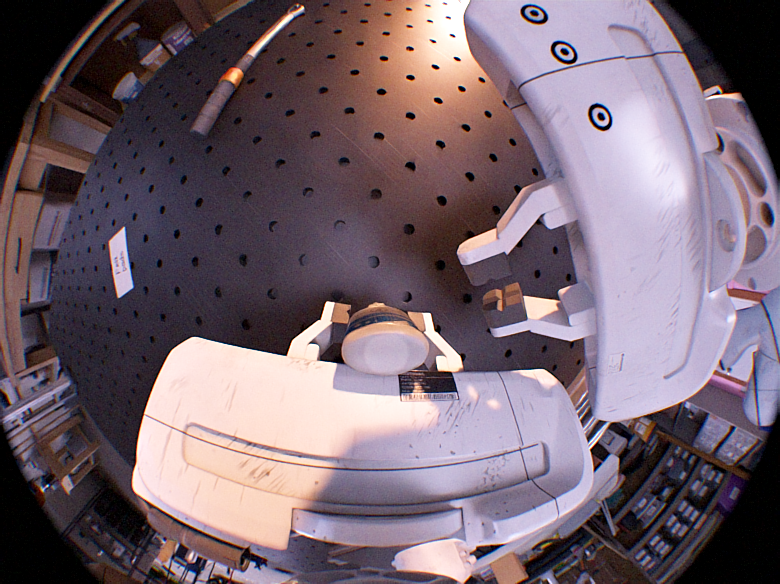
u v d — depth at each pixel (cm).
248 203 20.2
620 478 93.1
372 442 6.5
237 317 21.7
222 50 14.8
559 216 5.5
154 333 20.1
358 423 6.9
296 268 21.9
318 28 16.7
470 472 6.1
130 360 19.7
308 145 20.2
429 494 5.4
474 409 7.9
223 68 15.8
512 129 22.5
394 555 26.4
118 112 22.3
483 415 7.7
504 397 8.4
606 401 6.8
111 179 15.0
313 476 5.4
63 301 14.3
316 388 7.6
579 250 7.3
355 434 6.6
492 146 22.5
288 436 6.0
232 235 20.5
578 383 28.1
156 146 16.3
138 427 20.9
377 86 19.8
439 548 24.9
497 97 21.5
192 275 20.3
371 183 21.7
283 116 19.1
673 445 80.2
